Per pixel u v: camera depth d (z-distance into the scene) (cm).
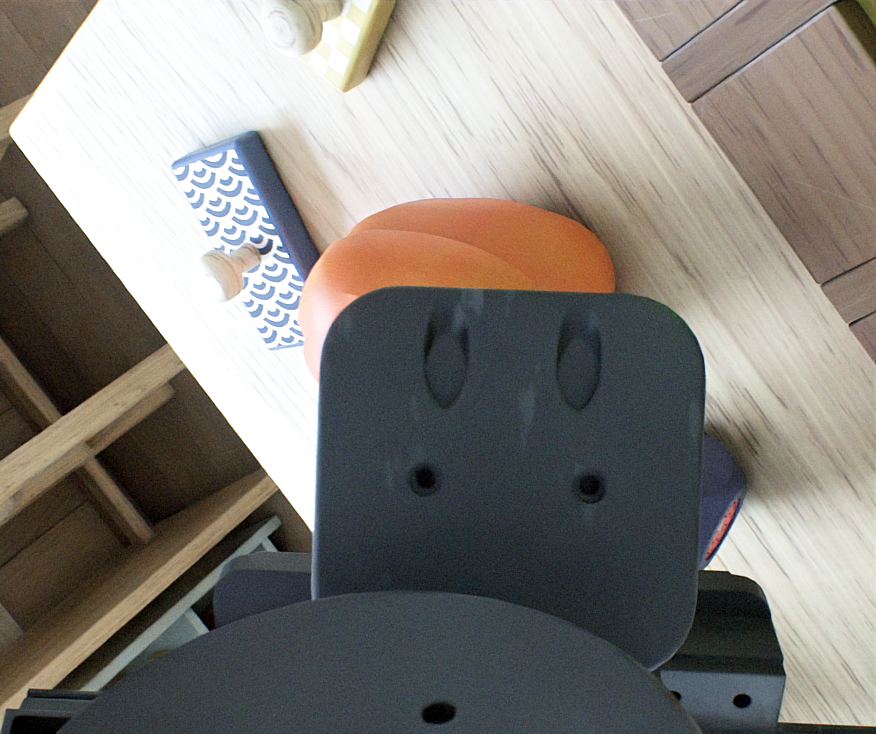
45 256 203.0
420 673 11.7
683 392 15.2
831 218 30.8
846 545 38.1
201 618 210.7
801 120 29.9
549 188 37.5
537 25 34.7
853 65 28.5
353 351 15.3
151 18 43.7
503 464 15.3
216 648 12.4
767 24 29.2
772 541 39.8
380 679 11.7
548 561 15.3
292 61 40.9
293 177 43.8
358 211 42.8
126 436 219.0
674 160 34.4
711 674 21.5
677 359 15.2
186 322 52.4
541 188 37.7
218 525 177.4
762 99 30.2
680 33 30.6
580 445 15.3
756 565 40.8
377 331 15.3
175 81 44.7
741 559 41.0
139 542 208.0
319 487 15.4
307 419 51.0
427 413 15.3
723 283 35.7
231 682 11.9
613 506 15.3
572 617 15.4
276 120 42.8
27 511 218.4
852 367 34.6
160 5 43.1
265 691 11.7
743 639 22.1
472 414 15.3
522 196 38.3
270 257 45.0
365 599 12.8
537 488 15.3
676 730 10.6
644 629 15.3
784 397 36.5
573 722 10.9
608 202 36.5
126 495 229.4
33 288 210.6
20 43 176.7
